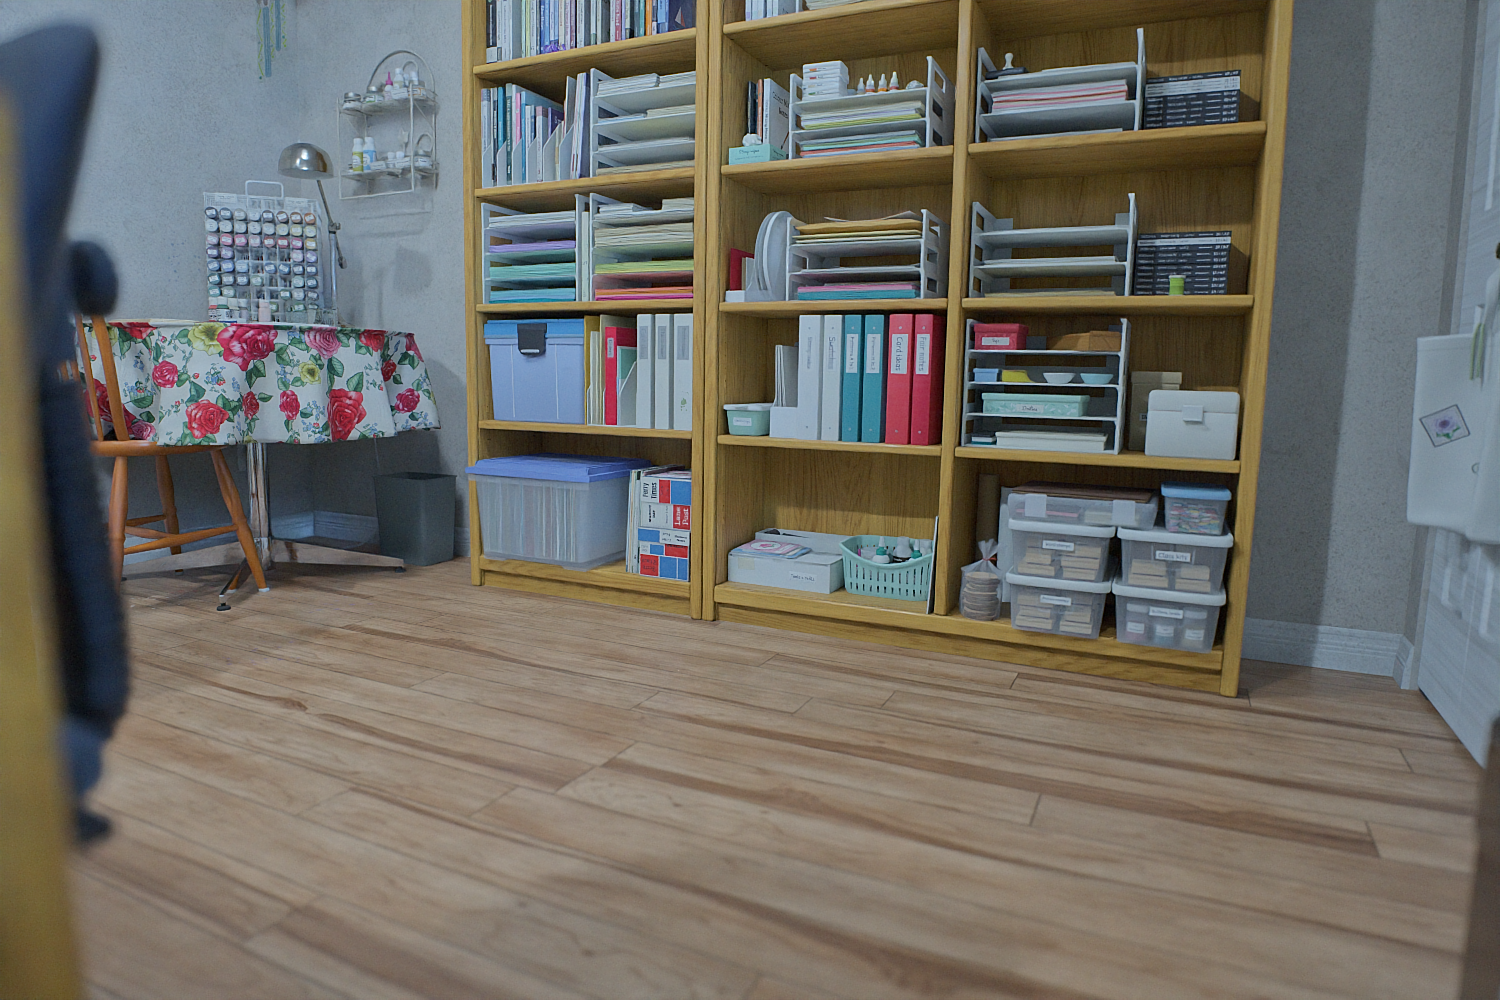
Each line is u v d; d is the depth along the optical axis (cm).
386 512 293.0
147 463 282.2
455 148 292.1
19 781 33.4
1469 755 152.8
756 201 236.9
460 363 301.2
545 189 240.2
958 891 111.3
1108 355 207.5
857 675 192.5
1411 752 154.2
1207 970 96.0
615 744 154.3
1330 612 200.4
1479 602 152.5
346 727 158.7
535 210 271.3
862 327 209.0
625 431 237.5
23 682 33.4
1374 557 195.4
